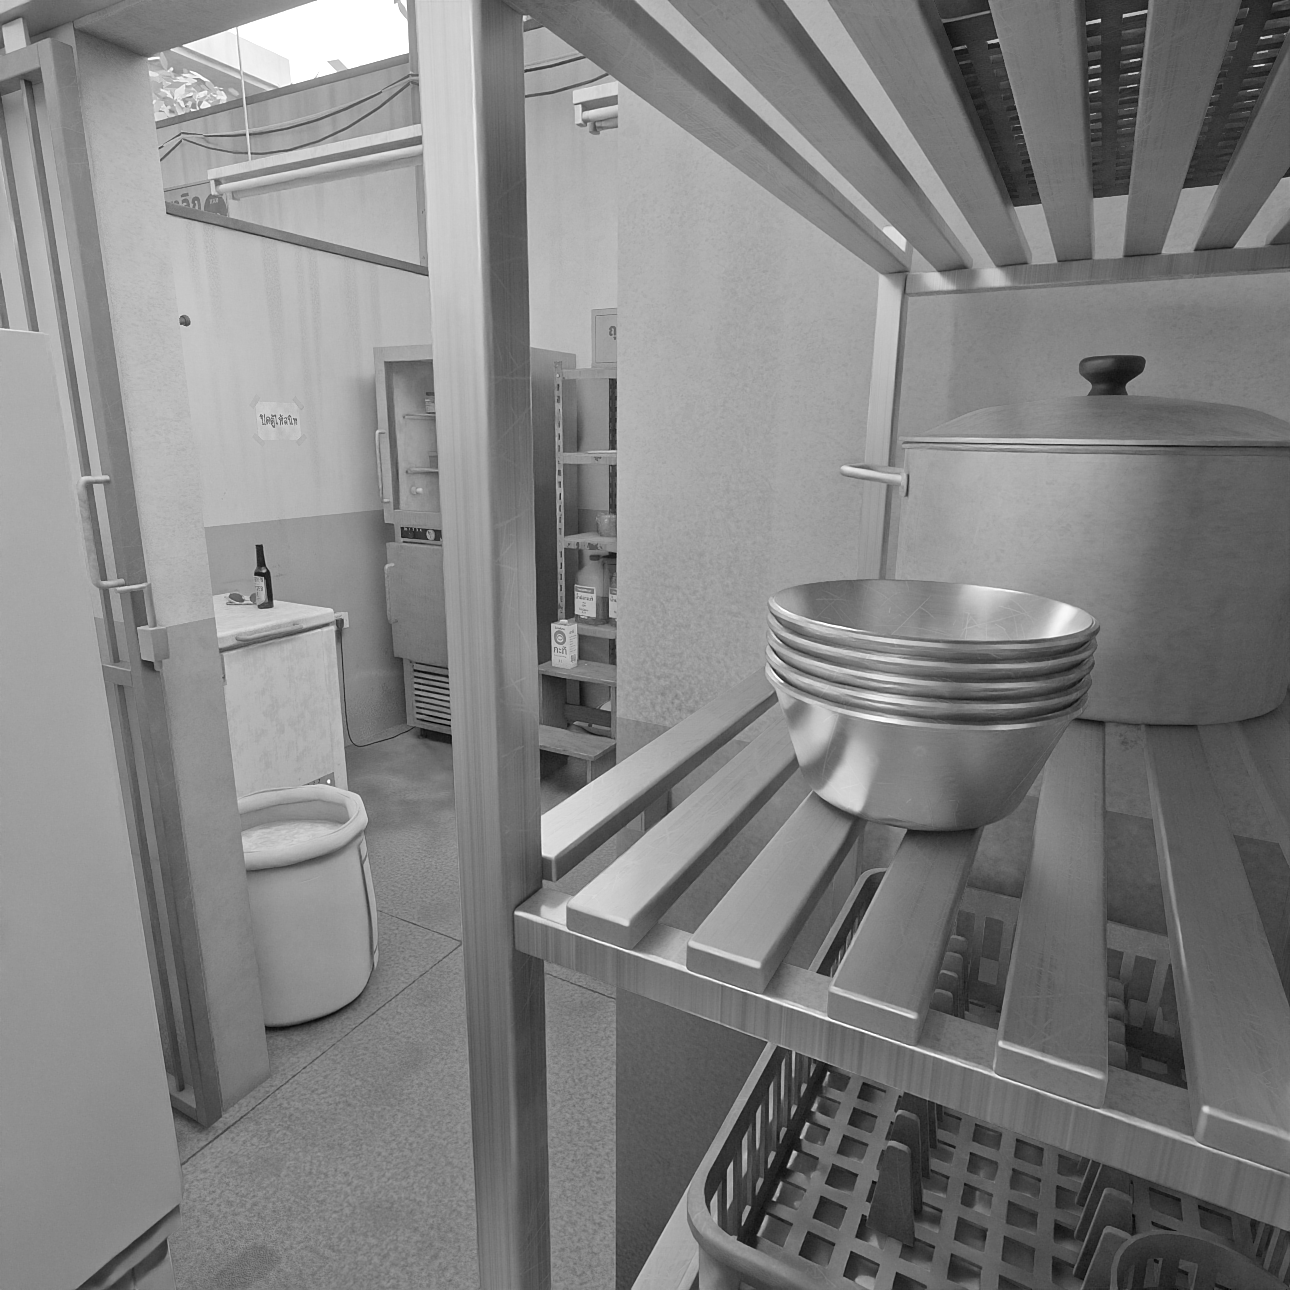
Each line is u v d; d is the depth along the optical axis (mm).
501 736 299
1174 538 458
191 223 3003
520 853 318
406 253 4276
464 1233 1562
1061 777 414
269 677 2761
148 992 708
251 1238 1549
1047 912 296
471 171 254
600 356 3463
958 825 346
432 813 3278
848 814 372
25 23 1303
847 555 907
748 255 889
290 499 3520
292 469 3510
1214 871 325
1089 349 760
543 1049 352
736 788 398
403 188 4199
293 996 2041
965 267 726
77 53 1327
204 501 3181
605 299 3799
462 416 275
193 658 1633
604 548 3518
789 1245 544
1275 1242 491
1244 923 291
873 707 327
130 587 1439
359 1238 1551
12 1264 638
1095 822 366
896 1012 246
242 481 3312
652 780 406
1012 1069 233
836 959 702
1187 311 720
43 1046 637
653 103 371
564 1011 2164
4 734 587
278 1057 1996
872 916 293
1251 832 780
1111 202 729
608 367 3330
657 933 302
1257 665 484
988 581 511
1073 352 766
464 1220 1588
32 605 592
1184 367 729
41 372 579
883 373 779
